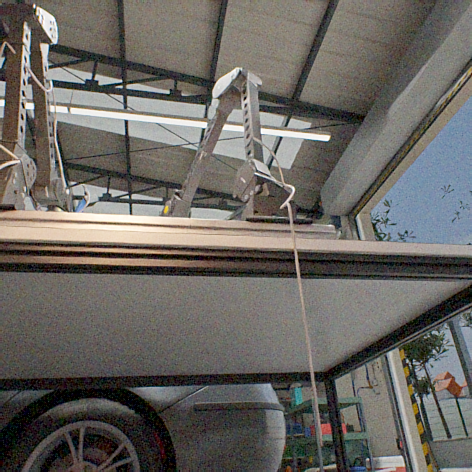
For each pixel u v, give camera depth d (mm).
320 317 1166
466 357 5263
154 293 938
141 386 1718
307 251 797
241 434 1833
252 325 1195
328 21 4243
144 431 1763
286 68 4907
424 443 4446
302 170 6449
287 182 6734
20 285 857
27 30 923
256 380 1793
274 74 5028
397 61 4701
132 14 4496
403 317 1213
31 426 1694
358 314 1162
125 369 1596
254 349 1441
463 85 3831
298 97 5101
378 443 5009
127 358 1447
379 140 4600
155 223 771
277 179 6691
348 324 1242
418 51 3900
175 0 4323
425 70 3799
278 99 5061
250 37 4607
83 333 1167
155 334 1216
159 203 6537
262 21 4436
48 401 1919
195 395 1860
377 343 1430
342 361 1702
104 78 5266
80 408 1753
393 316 1198
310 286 956
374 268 808
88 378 1674
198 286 917
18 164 822
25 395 1711
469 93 4048
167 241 742
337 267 793
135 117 4460
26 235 699
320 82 5033
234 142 6064
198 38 4705
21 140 889
